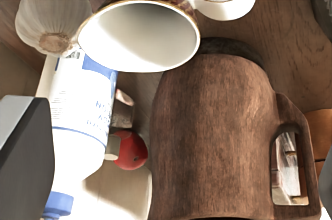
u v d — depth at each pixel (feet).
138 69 0.738
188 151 0.988
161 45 0.748
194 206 0.921
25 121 0.194
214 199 0.920
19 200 0.188
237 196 0.933
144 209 2.375
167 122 1.056
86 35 0.666
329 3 0.931
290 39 1.161
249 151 1.000
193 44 0.687
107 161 1.970
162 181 1.018
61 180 1.001
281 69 1.308
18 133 0.184
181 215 0.927
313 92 1.435
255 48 1.209
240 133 1.006
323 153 1.461
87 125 1.026
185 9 0.603
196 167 0.963
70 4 0.800
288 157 1.731
